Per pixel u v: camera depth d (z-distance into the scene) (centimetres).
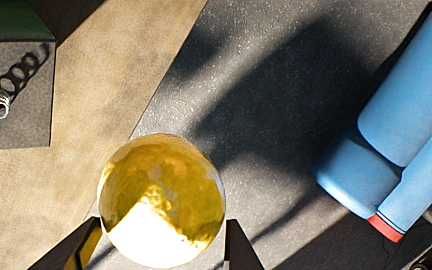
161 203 15.5
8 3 23.4
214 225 16.4
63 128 33.8
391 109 129.6
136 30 29.5
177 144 16.9
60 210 40.1
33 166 35.6
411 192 163.4
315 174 153.5
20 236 40.9
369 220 177.6
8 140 22.5
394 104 128.6
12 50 19.0
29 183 36.7
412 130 127.9
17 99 20.9
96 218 19.3
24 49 19.1
